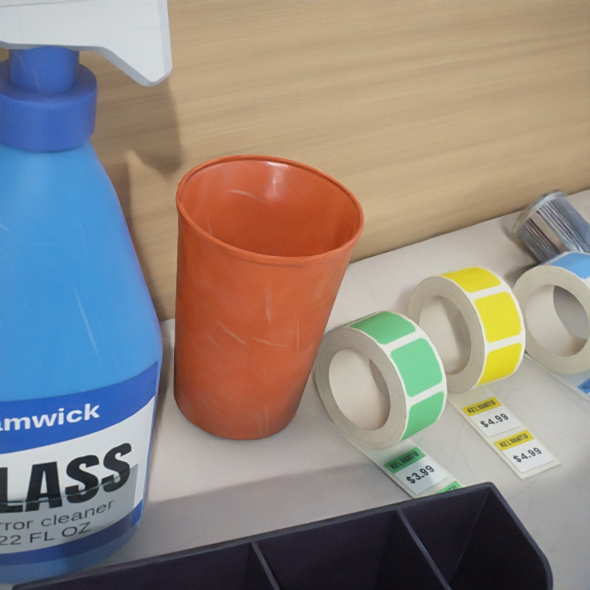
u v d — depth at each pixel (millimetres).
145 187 533
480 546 375
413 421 510
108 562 462
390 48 578
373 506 511
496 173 702
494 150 686
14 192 345
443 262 674
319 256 460
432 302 579
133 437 417
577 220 666
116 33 328
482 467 542
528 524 516
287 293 469
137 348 395
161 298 584
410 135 629
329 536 348
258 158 514
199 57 506
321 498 509
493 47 628
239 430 523
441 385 515
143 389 406
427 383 509
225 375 501
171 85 506
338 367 541
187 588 335
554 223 665
